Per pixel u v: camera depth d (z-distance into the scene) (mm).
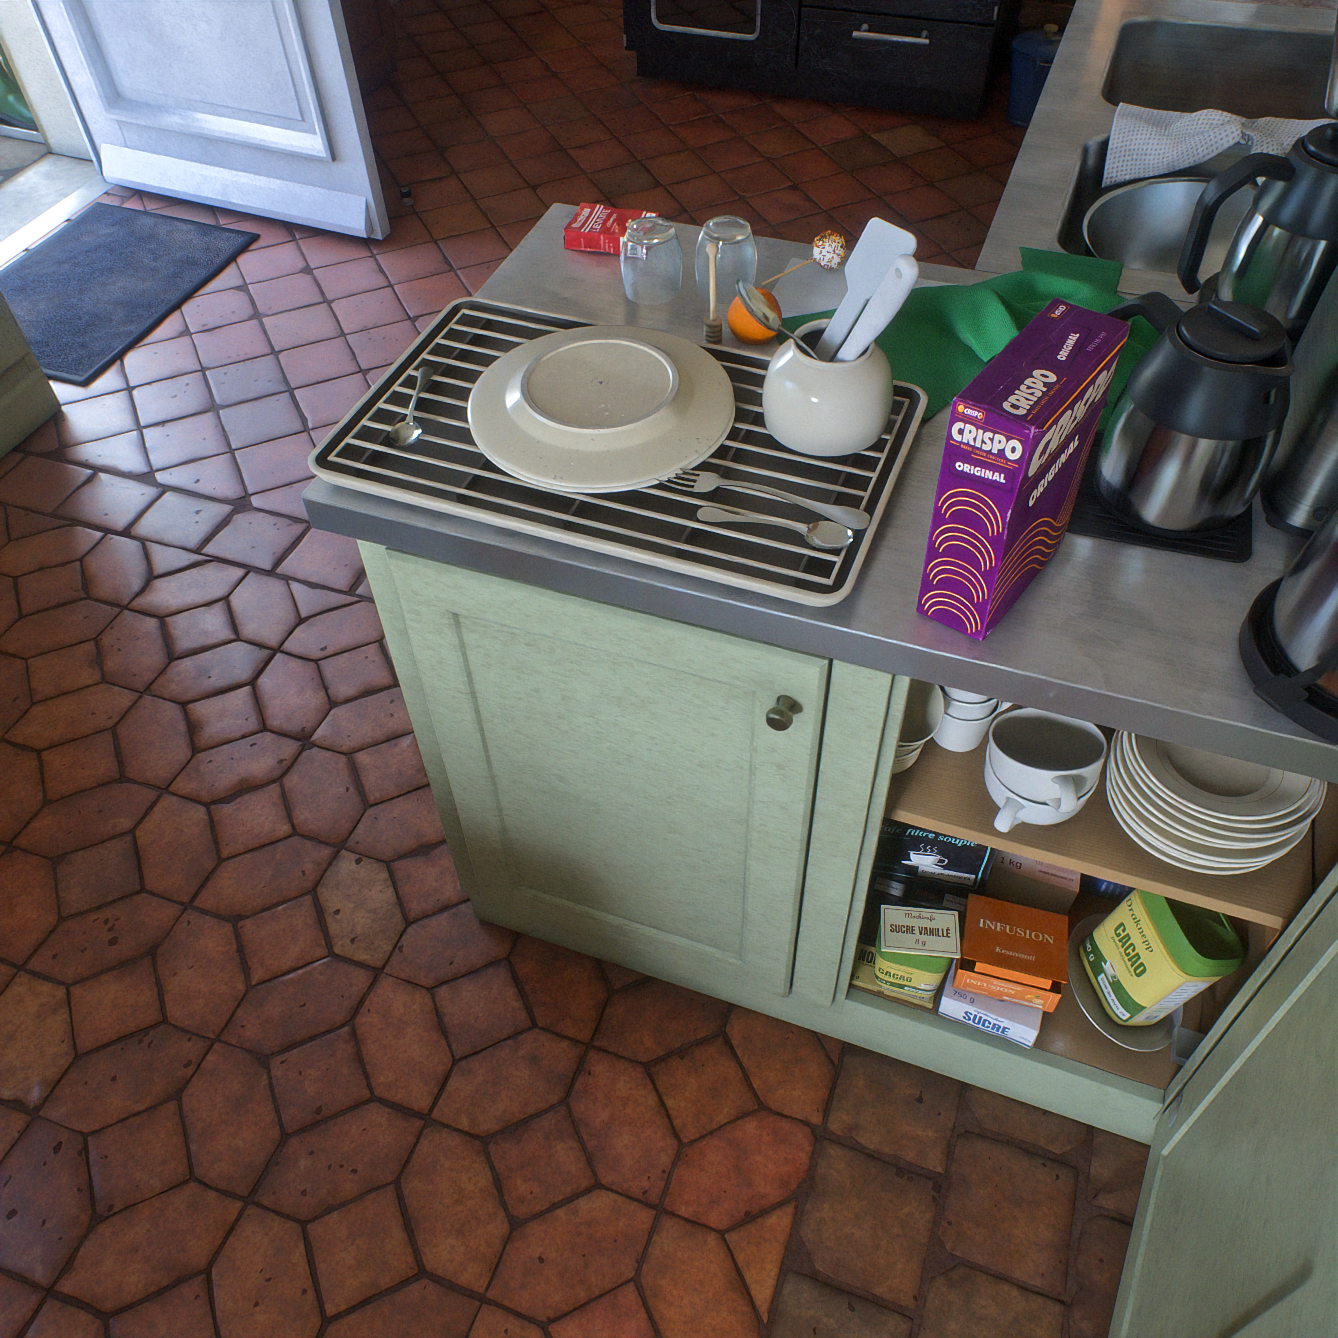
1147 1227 1287
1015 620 967
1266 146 1488
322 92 2856
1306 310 1143
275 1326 1422
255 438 2575
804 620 974
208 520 2400
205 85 2987
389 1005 1687
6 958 1755
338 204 3060
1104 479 1034
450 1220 1495
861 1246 1464
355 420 1133
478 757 1362
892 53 3353
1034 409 806
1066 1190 1503
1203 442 946
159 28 2921
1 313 2440
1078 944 1522
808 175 3319
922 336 1230
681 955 1545
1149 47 1807
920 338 1229
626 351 1143
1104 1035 1481
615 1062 1623
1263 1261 882
